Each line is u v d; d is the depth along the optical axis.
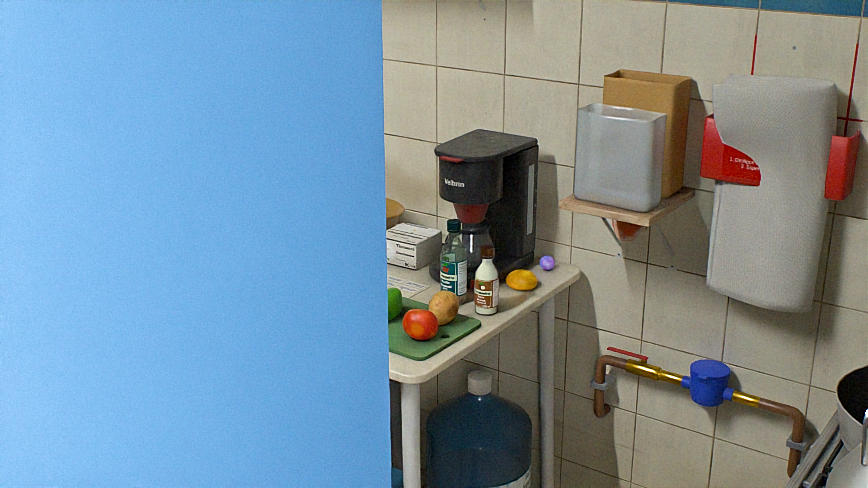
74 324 0.493
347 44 0.608
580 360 2.609
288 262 0.606
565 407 2.680
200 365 0.566
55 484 0.503
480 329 2.177
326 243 0.631
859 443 1.413
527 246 2.473
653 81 2.266
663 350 2.462
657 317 2.445
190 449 0.573
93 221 0.489
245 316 0.586
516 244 2.453
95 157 0.483
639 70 2.291
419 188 2.749
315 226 0.619
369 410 0.704
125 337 0.520
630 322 2.492
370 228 0.663
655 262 2.406
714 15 2.158
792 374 2.290
